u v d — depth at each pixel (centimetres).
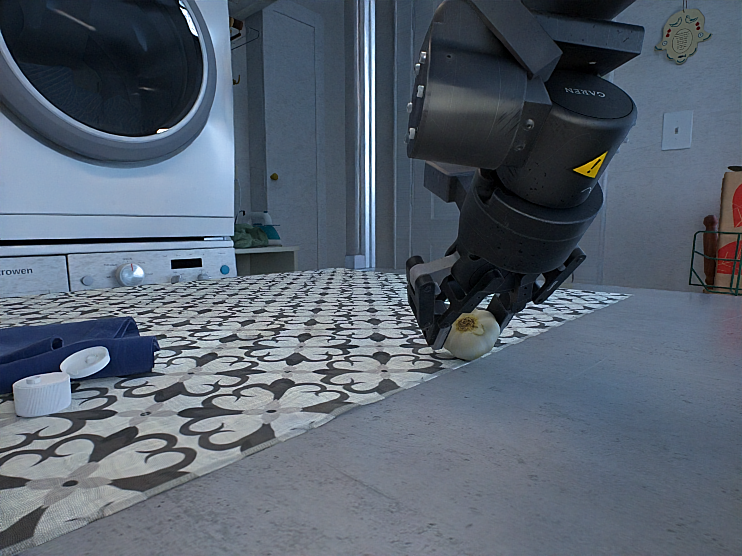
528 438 24.1
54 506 18.2
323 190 241.6
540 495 19.0
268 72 211.4
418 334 46.9
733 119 150.9
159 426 25.4
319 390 30.3
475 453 22.5
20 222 88.3
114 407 28.1
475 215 27.5
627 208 173.8
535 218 24.6
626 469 21.0
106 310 60.6
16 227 88.0
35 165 88.6
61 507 18.1
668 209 165.0
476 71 21.0
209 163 114.9
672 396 29.9
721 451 22.6
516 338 45.1
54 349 32.8
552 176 23.6
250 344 43.1
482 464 21.5
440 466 21.3
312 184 236.7
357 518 17.5
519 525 17.1
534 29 21.4
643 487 19.5
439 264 30.5
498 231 26.4
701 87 155.8
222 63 117.1
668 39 160.0
